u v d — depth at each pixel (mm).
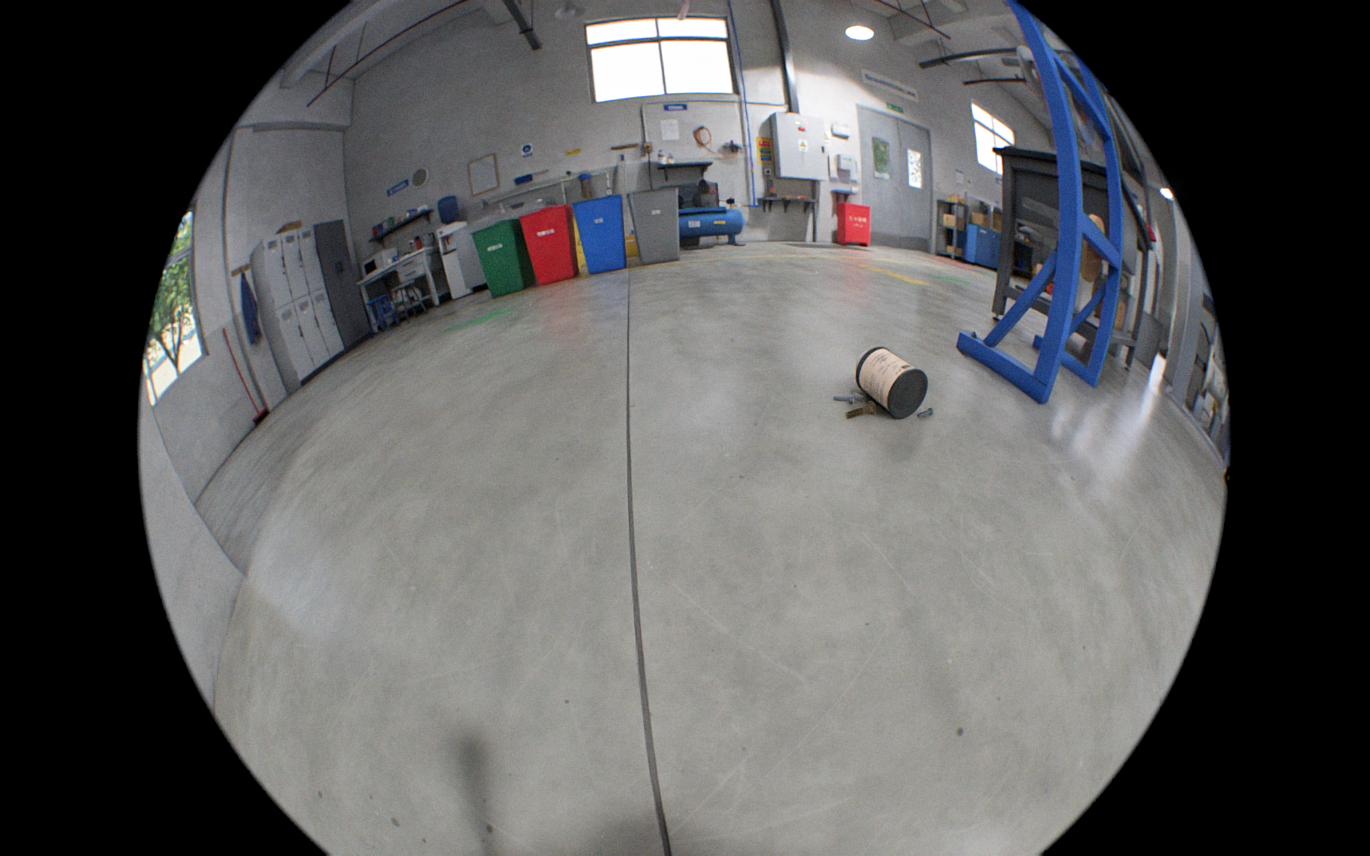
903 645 216
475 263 3107
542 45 1884
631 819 129
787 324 897
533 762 163
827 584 283
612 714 204
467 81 1930
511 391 713
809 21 1844
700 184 3134
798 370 650
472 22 1206
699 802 141
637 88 2666
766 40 2157
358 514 403
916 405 473
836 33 1937
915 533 309
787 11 1751
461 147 2545
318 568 296
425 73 1554
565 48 2000
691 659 242
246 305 977
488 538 364
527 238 2130
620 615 281
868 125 2953
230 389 970
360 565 315
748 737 182
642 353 798
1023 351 718
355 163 1985
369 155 2027
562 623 275
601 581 313
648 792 149
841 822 106
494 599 294
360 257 2897
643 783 155
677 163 3101
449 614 274
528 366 832
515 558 339
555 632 267
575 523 379
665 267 2169
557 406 623
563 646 255
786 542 331
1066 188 199
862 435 460
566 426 559
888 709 174
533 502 413
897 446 430
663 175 3347
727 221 3397
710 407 562
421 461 519
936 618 226
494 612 281
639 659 248
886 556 295
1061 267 311
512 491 434
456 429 601
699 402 579
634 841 112
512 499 420
